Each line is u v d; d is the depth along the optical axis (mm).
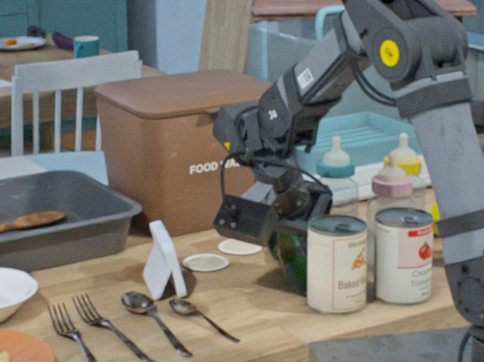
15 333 1404
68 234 1656
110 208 1784
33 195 1878
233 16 5340
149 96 1768
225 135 1538
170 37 6031
